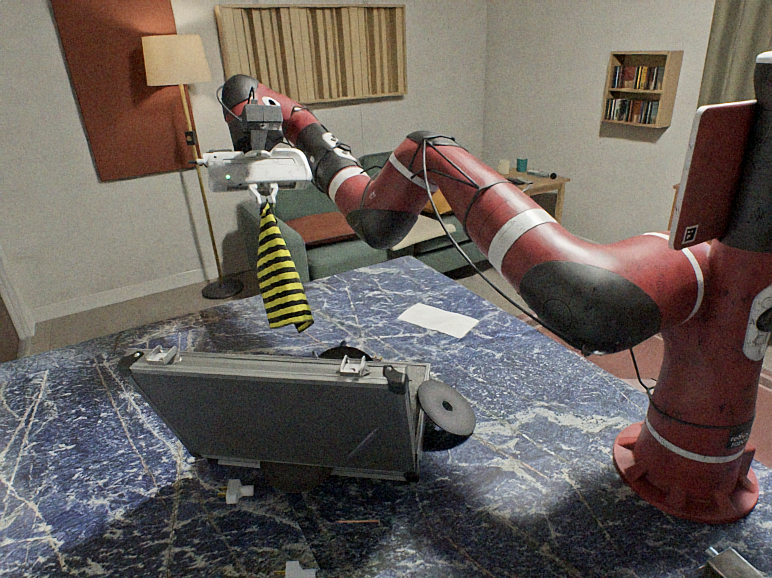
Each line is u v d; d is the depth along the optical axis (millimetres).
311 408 616
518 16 3643
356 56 3371
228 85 1006
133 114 2850
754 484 728
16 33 2479
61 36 2545
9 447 879
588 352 594
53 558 676
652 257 608
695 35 2644
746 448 716
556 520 704
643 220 3213
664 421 709
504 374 1024
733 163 550
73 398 1005
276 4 2982
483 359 1076
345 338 1177
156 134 2951
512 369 1039
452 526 703
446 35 3785
